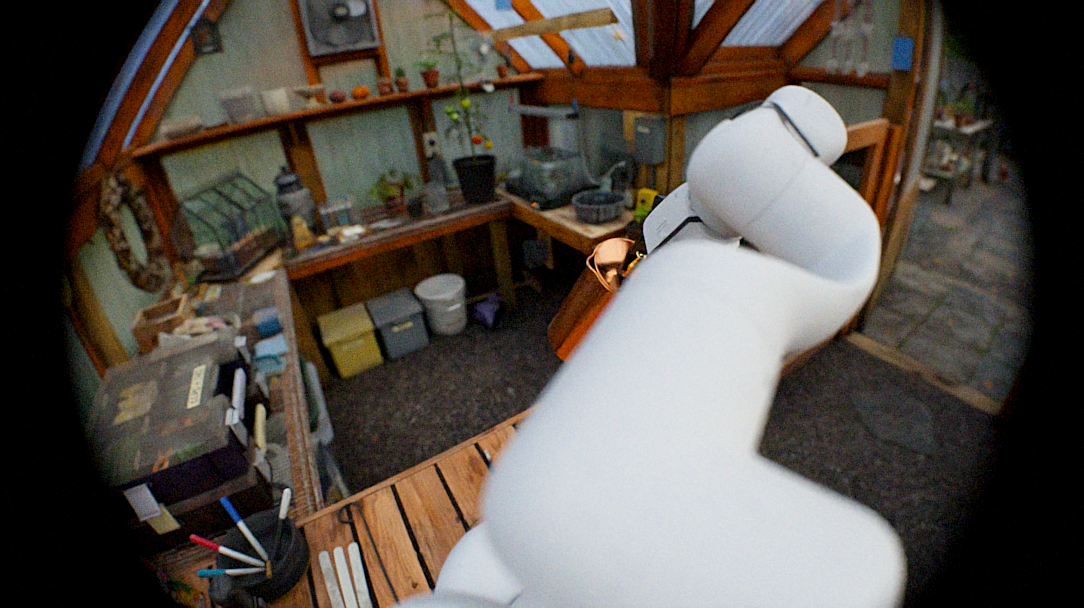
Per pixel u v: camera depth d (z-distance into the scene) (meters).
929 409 1.817
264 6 1.883
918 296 2.623
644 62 1.885
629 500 0.119
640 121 1.918
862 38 1.520
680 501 0.118
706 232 0.418
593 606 0.113
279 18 1.942
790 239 0.281
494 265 3.243
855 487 1.548
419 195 2.698
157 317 1.382
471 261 3.123
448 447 1.926
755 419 0.157
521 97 2.799
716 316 0.167
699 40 1.712
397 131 2.488
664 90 1.846
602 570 0.112
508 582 0.318
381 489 0.843
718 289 0.177
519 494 0.131
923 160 2.372
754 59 2.095
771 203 0.277
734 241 0.426
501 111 2.783
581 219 2.050
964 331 2.254
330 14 1.936
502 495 0.136
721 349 0.158
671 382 0.145
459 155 2.749
